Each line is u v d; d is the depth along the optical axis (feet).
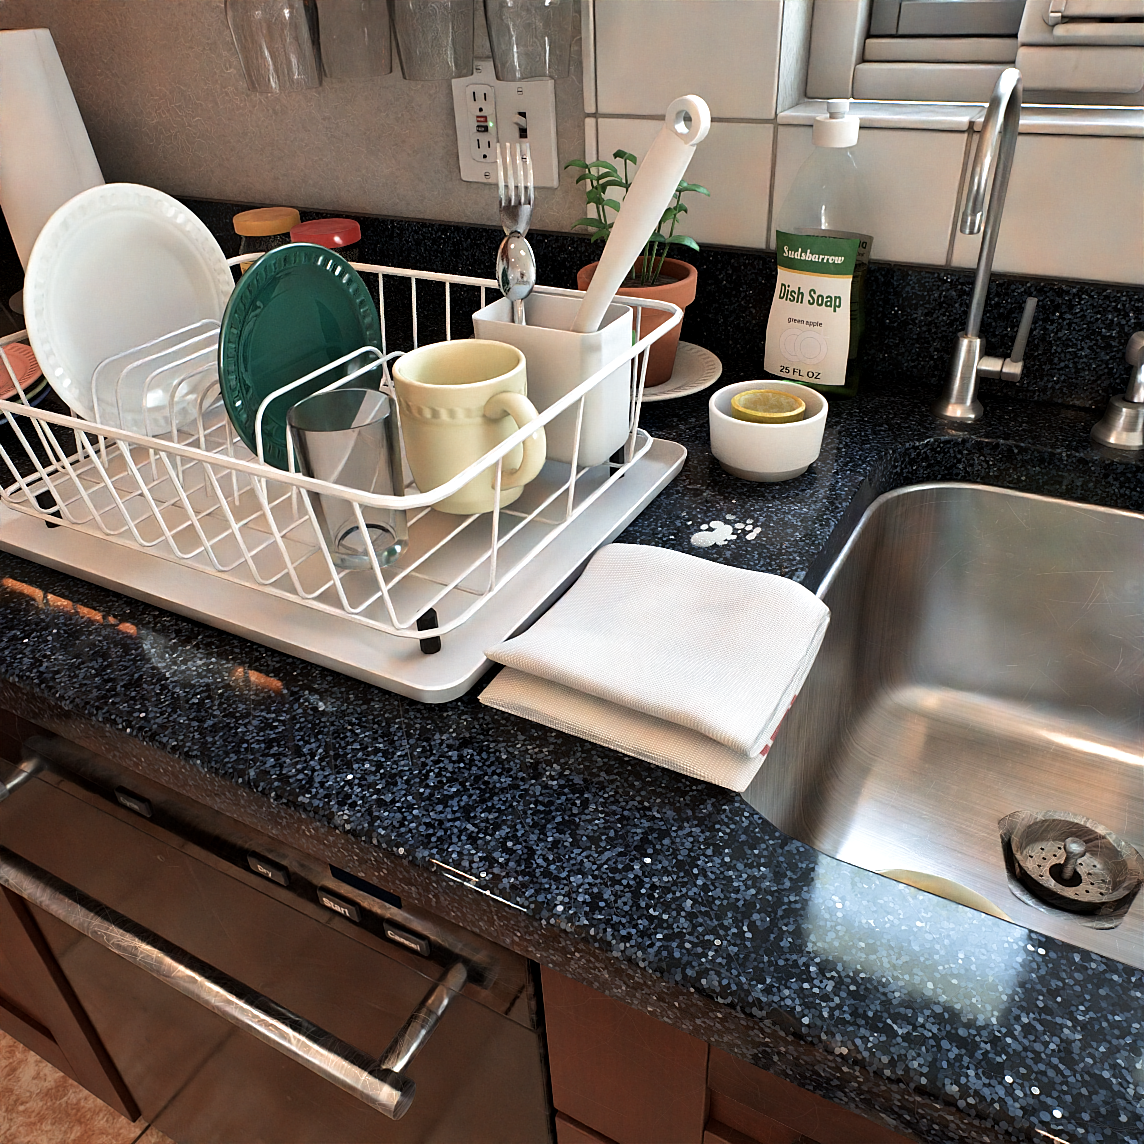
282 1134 2.899
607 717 1.605
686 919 1.312
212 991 1.981
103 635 1.929
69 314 2.229
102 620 1.974
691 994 1.244
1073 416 2.599
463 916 1.435
